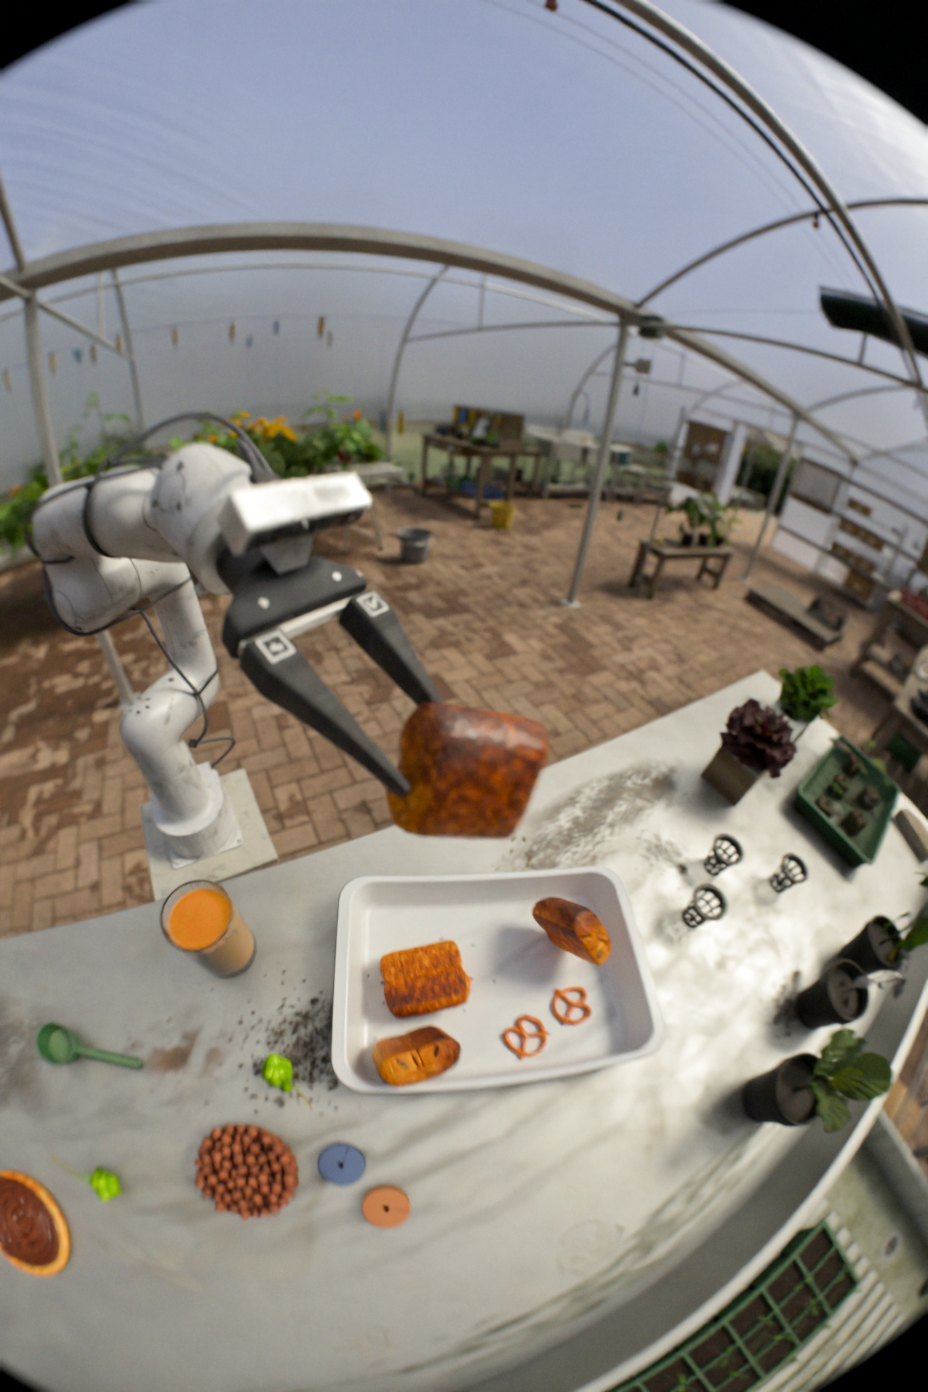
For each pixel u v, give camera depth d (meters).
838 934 0.463
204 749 1.848
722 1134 0.290
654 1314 0.116
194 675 0.556
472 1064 0.386
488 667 2.427
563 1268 0.200
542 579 3.437
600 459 2.393
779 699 0.783
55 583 0.351
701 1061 0.366
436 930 0.509
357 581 0.283
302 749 1.889
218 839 0.645
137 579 0.415
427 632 2.674
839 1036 0.267
